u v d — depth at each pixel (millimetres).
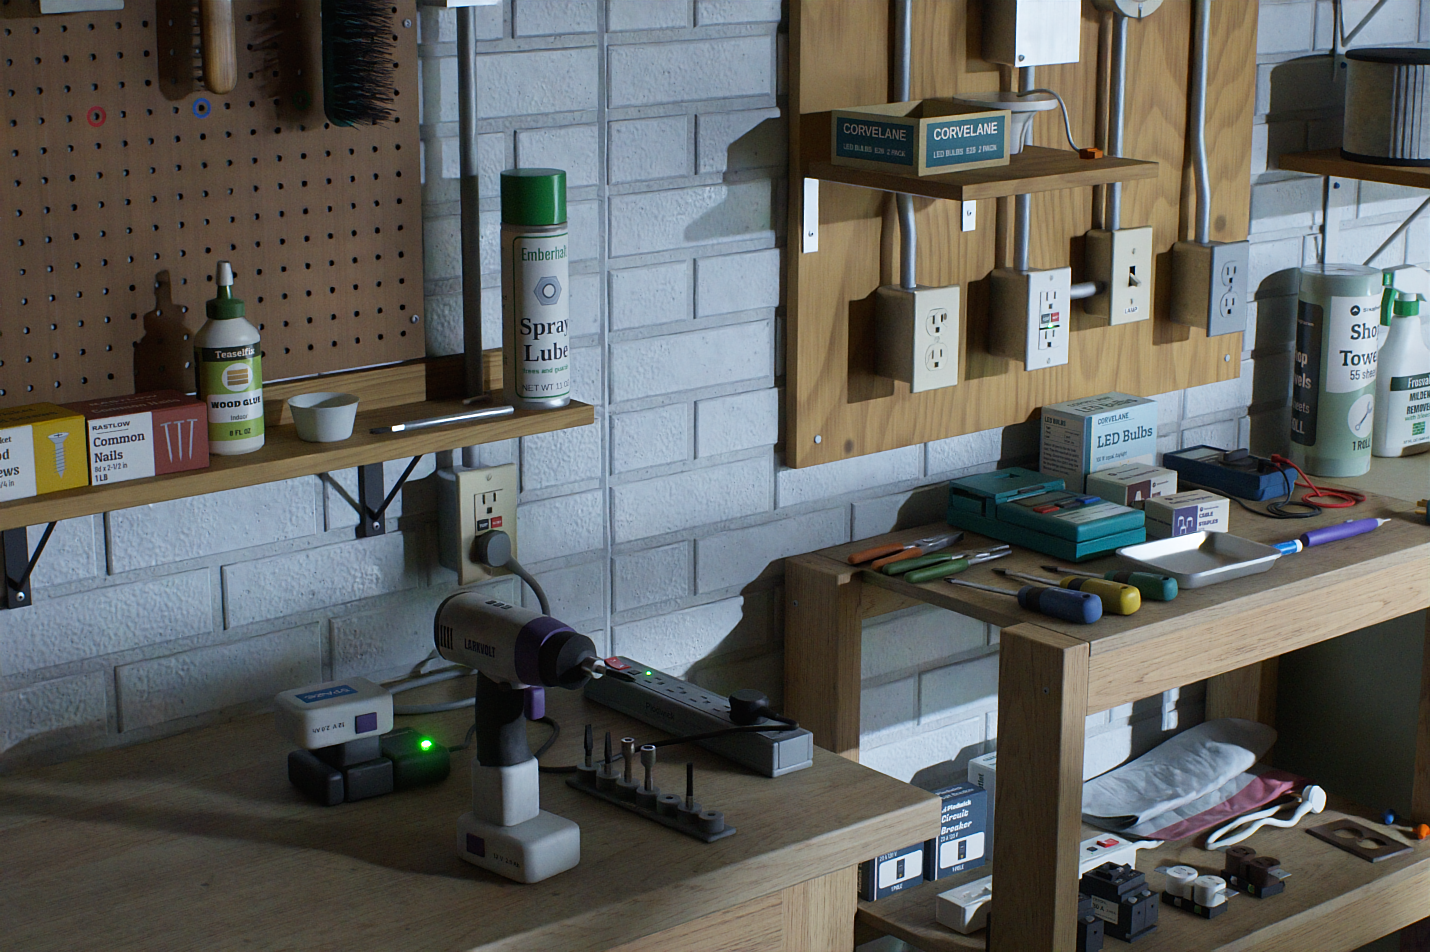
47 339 2172
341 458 2256
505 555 2477
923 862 2928
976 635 3044
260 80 2255
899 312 2770
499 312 2503
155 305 2232
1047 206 2947
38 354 2169
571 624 2641
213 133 2235
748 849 2074
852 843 2128
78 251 2174
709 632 2766
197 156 2229
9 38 2096
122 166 2185
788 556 2819
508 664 1973
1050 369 3005
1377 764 3260
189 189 2231
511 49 2456
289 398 2343
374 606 2481
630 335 2620
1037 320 2868
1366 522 2887
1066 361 2913
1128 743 3272
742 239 2686
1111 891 2767
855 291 2777
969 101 2716
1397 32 3347
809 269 2727
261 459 2218
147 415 2144
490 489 2470
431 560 2509
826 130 2704
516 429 2374
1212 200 3136
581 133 2524
